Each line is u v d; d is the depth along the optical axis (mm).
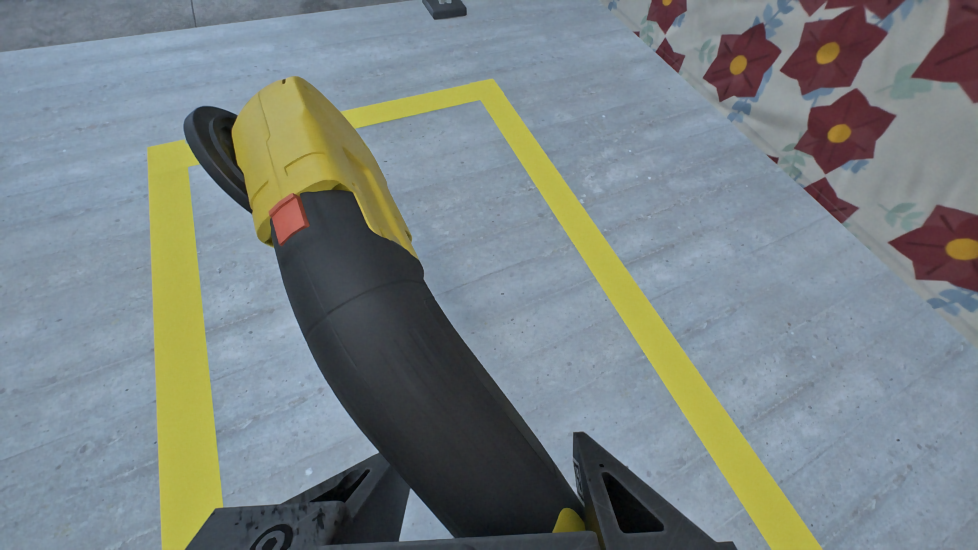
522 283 331
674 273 352
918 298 364
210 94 416
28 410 246
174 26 1823
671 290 342
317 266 93
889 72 330
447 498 92
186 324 285
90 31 1743
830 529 255
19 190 331
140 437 245
